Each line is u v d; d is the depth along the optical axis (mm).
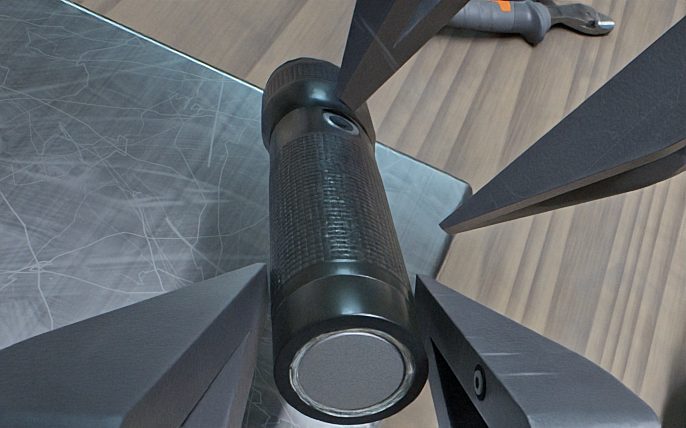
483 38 454
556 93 460
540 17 449
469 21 428
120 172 215
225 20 384
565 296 400
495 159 419
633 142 125
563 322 392
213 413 107
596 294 409
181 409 82
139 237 209
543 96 454
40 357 73
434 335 125
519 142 431
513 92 445
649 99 121
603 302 408
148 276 206
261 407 204
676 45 116
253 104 241
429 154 401
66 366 72
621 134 125
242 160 232
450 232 152
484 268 386
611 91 123
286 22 399
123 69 228
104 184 211
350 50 136
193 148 227
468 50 444
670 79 118
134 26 361
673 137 122
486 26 437
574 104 462
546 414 80
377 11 131
